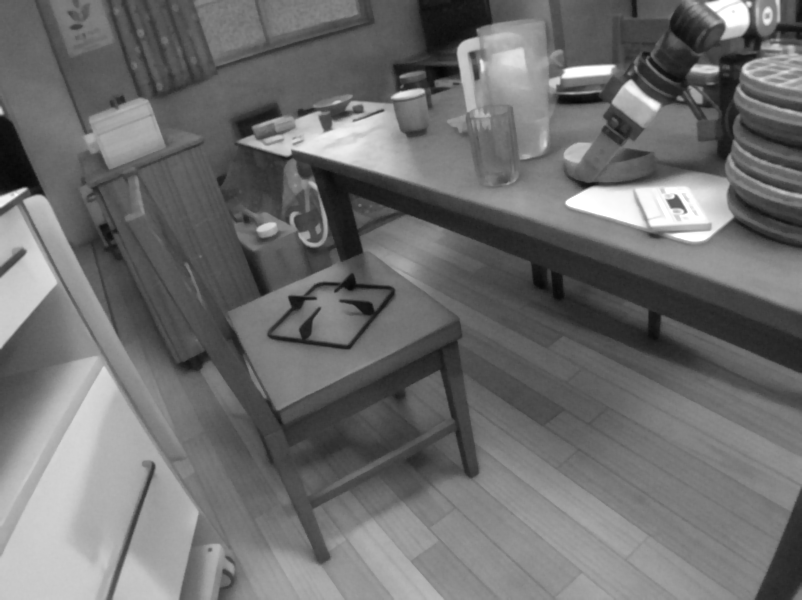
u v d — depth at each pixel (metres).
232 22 3.506
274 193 2.760
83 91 3.048
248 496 1.264
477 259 2.028
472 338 1.622
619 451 1.144
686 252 0.499
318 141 1.194
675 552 0.907
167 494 0.872
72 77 2.982
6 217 0.619
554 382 1.383
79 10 2.865
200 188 1.570
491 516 1.082
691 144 0.737
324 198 1.248
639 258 0.519
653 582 0.870
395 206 1.012
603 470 1.112
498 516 1.078
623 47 1.506
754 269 0.450
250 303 1.185
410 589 0.976
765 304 0.416
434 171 0.847
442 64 3.677
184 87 3.395
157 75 3.163
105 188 1.414
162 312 1.626
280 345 1.014
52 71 2.916
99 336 0.872
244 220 1.983
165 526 0.835
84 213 3.312
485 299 1.787
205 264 1.657
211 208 1.610
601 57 3.553
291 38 3.734
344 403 0.935
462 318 1.722
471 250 2.099
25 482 0.553
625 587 0.878
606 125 0.602
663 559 0.903
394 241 2.316
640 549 0.933
